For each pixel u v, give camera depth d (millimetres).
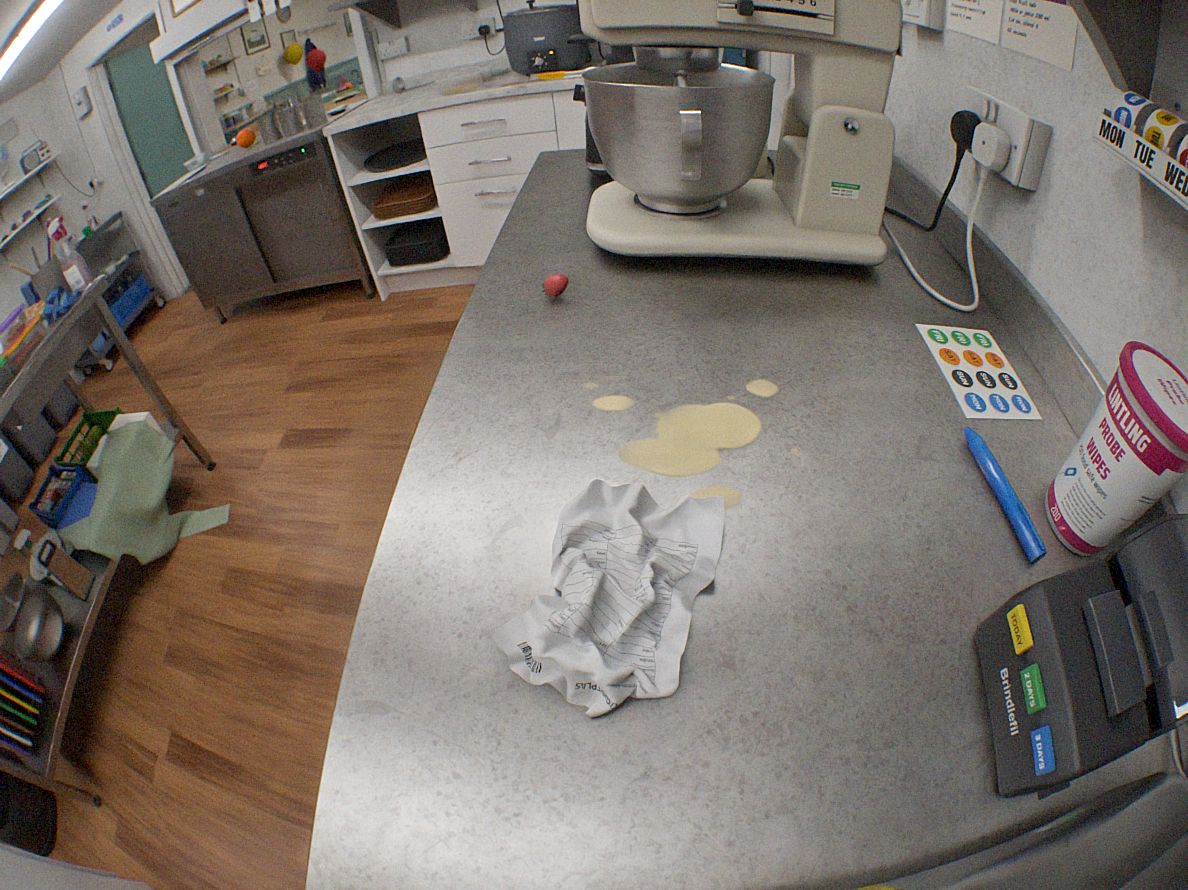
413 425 1696
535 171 797
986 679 222
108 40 1266
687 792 225
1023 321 422
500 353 467
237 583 1312
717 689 262
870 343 443
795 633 278
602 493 344
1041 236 382
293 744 995
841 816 202
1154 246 216
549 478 369
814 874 183
